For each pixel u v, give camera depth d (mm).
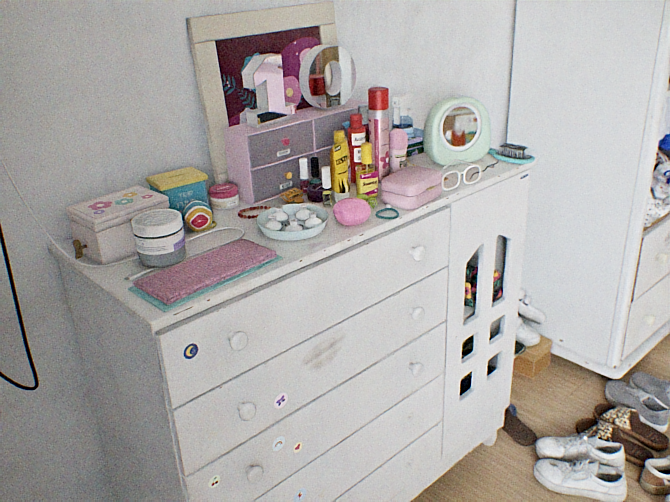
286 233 1194
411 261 1381
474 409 1770
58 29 1158
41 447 1373
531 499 1792
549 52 1996
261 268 1112
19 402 1310
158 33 1286
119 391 1230
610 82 1888
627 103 1871
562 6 1921
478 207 1497
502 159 1578
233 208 1372
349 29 1620
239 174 1383
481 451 1966
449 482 1859
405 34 1760
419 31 1794
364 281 1293
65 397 1377
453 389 1660
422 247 1348
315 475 1367
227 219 1318
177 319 996
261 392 1184
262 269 1108
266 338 1153
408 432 1571
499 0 1996
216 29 1347
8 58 1117
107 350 1204
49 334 1312
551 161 2109
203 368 1074
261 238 1226
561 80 1996
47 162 1212
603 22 1849
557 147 2078
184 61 1342
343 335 1297
